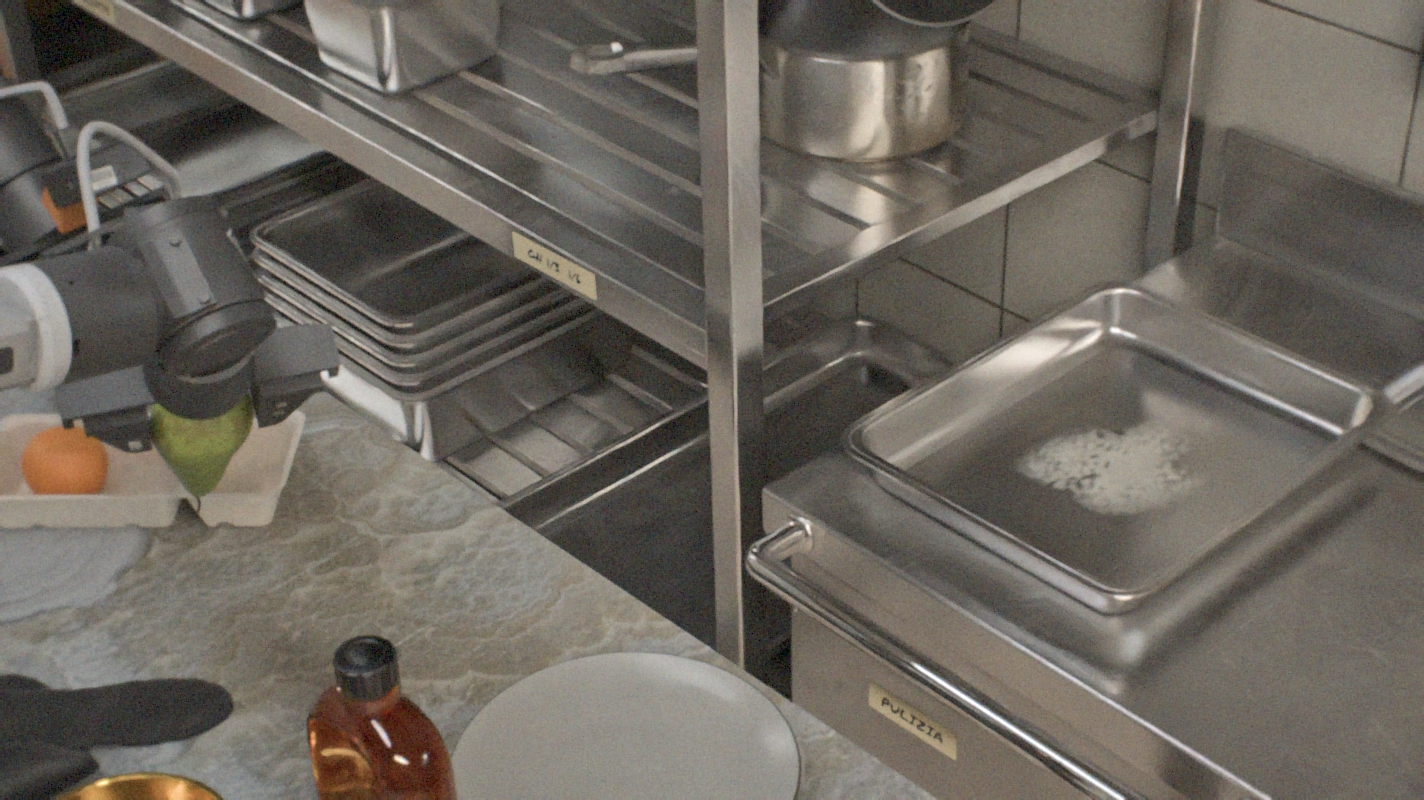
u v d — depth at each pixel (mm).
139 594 1439
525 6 1984
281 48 1916
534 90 1831
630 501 1999
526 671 1364
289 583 1446
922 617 1422
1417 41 1614
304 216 2107
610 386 2168
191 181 2287
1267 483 1496
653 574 1906
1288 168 1711
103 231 1027
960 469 1518
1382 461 1516
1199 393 1593
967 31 1699
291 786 1281
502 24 1869
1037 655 1349
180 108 2411
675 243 1601
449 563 1461
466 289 2167
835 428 2093
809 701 1599
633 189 1675
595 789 1262
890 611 1473
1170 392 1595
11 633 1408
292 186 2183
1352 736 1280
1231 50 1749
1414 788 1242
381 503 1521
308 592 1437
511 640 1390
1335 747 1272
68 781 1275
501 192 1675
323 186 2231
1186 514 1467
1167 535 1448
